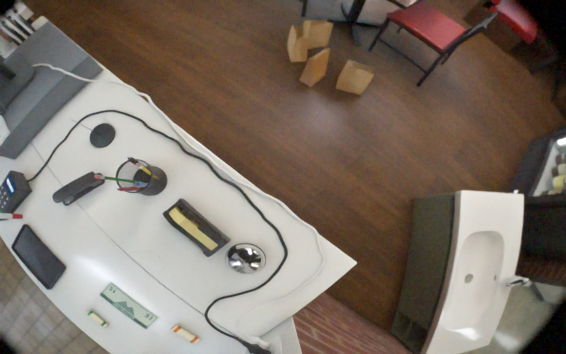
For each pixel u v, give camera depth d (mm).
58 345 1356
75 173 651
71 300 595
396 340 1247
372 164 1583
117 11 1793
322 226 1529
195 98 1643
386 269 1489
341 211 1542
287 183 1565
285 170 1576
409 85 1670
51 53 602
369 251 1506
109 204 639
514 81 1714
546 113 1675
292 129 1613
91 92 688
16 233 621
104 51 1716
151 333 586
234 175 651
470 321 1001
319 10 1771
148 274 614
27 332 1356
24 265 606
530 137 1630
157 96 1647
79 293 599
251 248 594
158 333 587
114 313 593
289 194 1556
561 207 868
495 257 1073
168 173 652
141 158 657
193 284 611
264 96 1645
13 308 1390
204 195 644
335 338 621
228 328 593
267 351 455
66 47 604
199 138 1603
